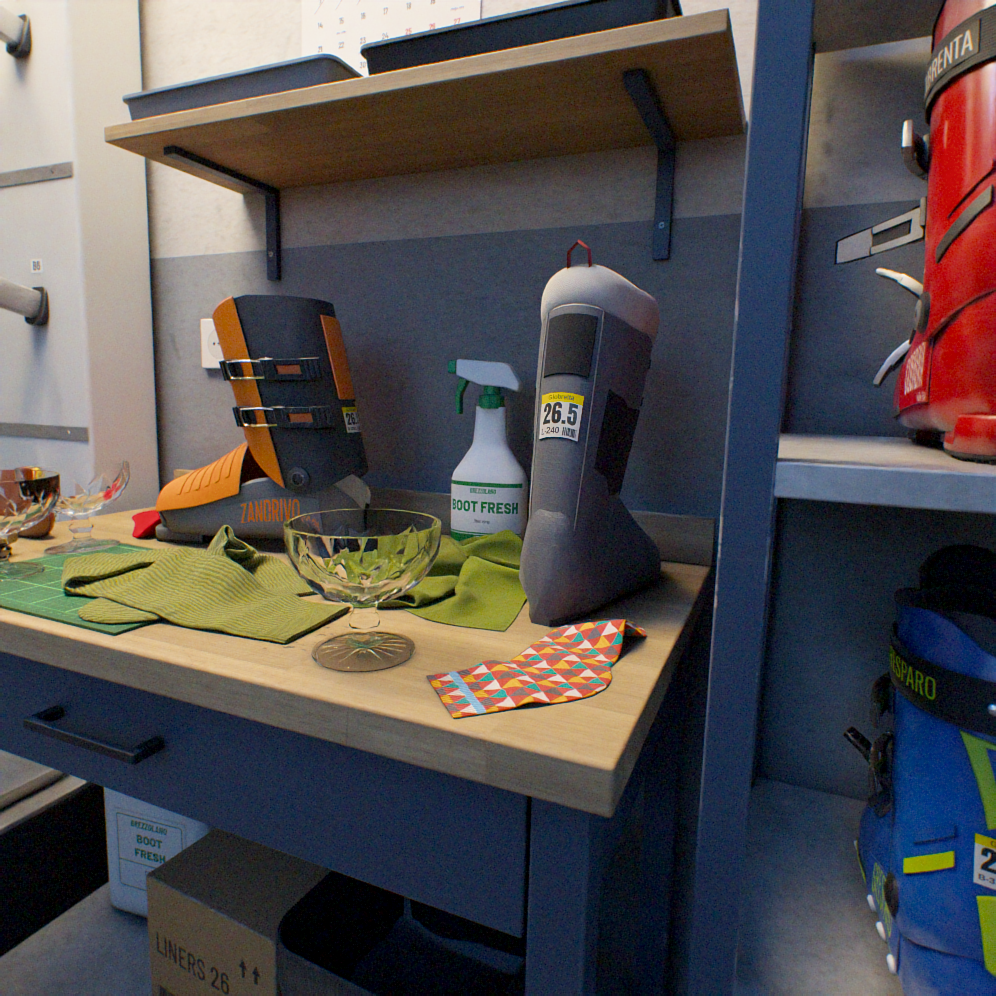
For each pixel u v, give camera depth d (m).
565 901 0.428
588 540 0.599
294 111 0.761
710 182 0.813
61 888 1.099
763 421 0.395
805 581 0.822
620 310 0.593
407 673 0.490
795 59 0.368
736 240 0.809
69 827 1.104
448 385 0.984
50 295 1.083
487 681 0.471
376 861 0.488
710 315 0.830
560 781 0.386
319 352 0.807
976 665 0.465
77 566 0.687
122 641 0.537
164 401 1.213
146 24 1.130
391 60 0.713
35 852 1.055
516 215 0.914
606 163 0.859
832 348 0.782
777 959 0.573
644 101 0.690
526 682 0.465
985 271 0.409
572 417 0.590
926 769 0.485
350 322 1.038
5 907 1.019
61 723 0.617
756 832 0.742
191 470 1.174
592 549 0.603
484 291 0.945
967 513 0.748
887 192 0.743
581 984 0.432
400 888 0.482
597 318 0.590
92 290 1.069
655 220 0.832
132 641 0.538
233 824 0.543
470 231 0.943
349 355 1.046
